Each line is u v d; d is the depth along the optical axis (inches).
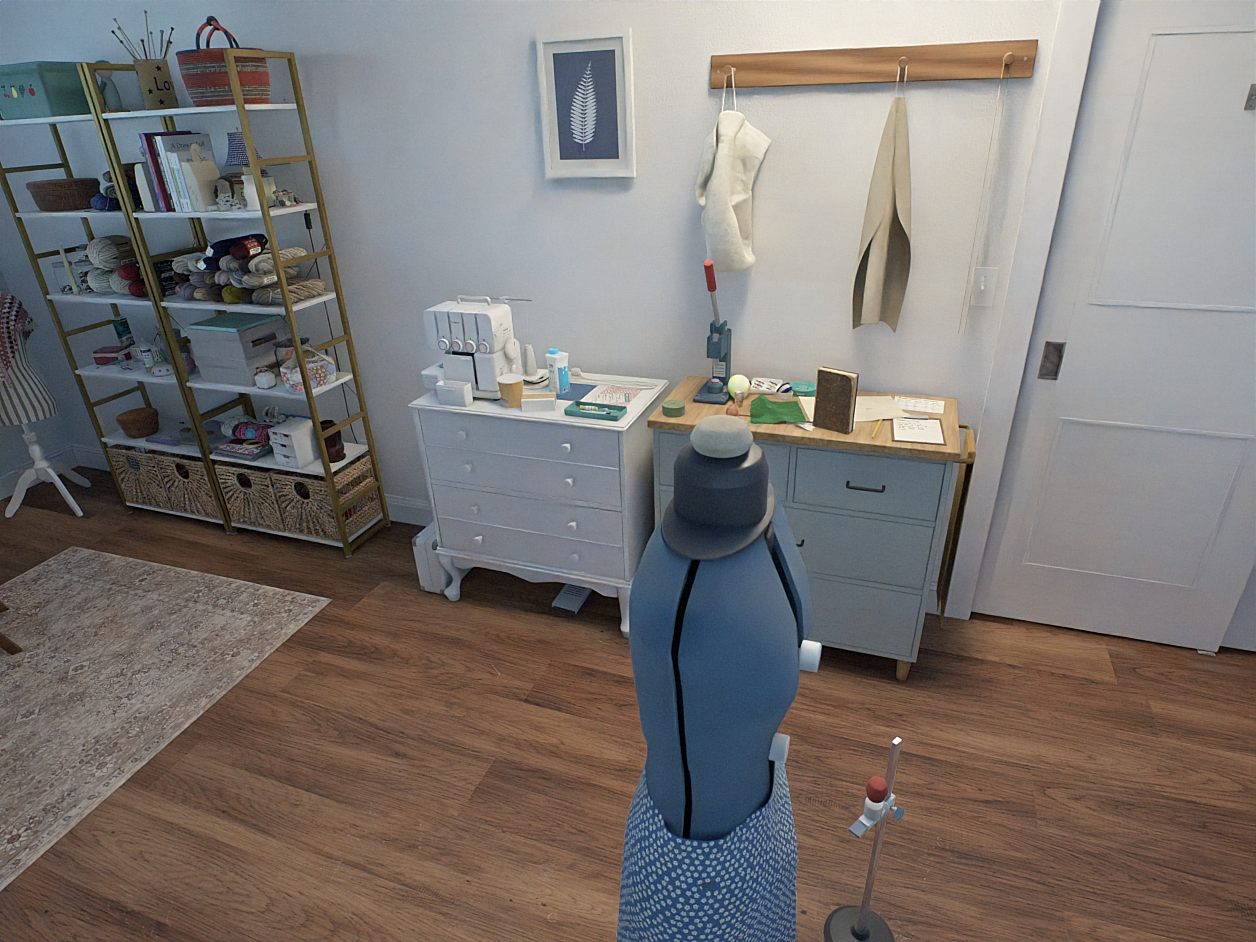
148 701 96.02
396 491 134.96
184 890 72.15
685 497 30.95
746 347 100.16
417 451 128.88
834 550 89.54
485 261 107.94
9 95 108.16
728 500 30.13
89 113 111.38
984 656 99.04
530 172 99.64
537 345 111.20
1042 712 89.61
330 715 93.21
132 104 117.09
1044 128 77.37
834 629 94.60
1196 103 73.37
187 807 81.08
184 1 105.87
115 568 125.49
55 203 115.65
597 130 93.61
